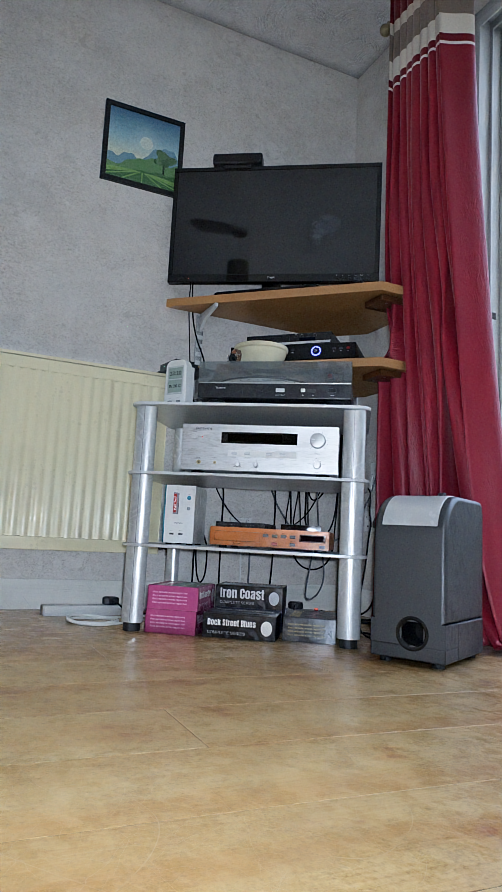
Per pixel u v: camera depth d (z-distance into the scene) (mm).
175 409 1894
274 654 1537
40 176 2292
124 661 1362
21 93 2294
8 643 1500
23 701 1016
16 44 2305
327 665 1438
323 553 1742
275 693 1153
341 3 2512
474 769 816
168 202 2479
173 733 893
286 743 876
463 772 803
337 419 1914
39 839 574
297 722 979
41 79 2328
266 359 1898
